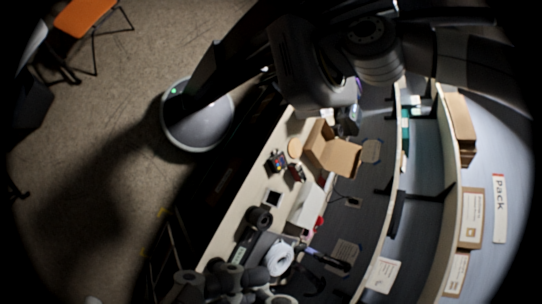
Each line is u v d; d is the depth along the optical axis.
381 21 0.143
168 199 1.103
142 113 0.932
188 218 1.015
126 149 0.863
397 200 0.538
